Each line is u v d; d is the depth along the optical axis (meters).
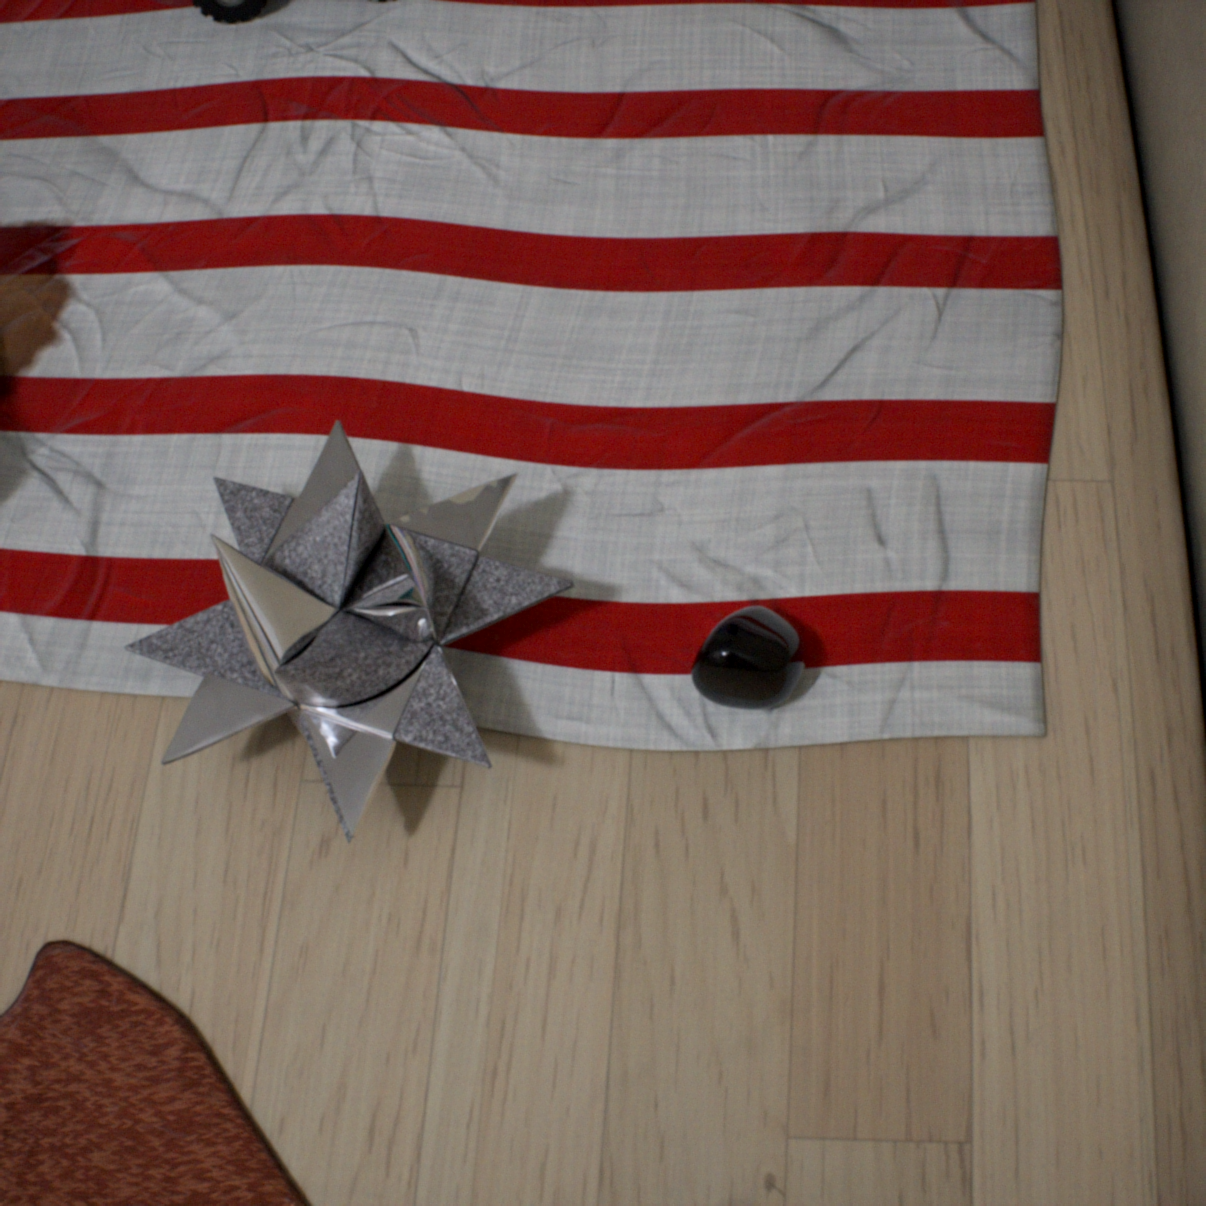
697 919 0.410
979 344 0.482
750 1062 0.392
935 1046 0.389
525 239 0.518
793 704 0.434
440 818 0.430
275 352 0.507
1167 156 0.484
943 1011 0.393
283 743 0.444
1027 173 0.512
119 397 0.505
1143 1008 0.388
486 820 0.428
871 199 0.512
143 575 0.473
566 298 0.505
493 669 0.447
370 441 0.487
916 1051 0.389
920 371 0.480
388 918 0.418
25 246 0.540
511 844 0.424
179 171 0.549
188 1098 0.396
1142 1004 0.388
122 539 0.480
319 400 0.496
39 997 0.413
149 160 0.553
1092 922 0.399
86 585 0.473
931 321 0.488
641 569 0.458
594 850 0.421
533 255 0.515
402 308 0.510
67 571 0.476
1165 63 0.483
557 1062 0.396
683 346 0.492
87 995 0.412
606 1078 0.393
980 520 0.454
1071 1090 0.380
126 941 0.421
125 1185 0.386
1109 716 0.425
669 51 0.553
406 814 0.431
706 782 0.427
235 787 0.439
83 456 0.496
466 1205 0.382
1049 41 0.541
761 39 0.552
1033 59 0.535
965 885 0.407
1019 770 0.420
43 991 0.413
